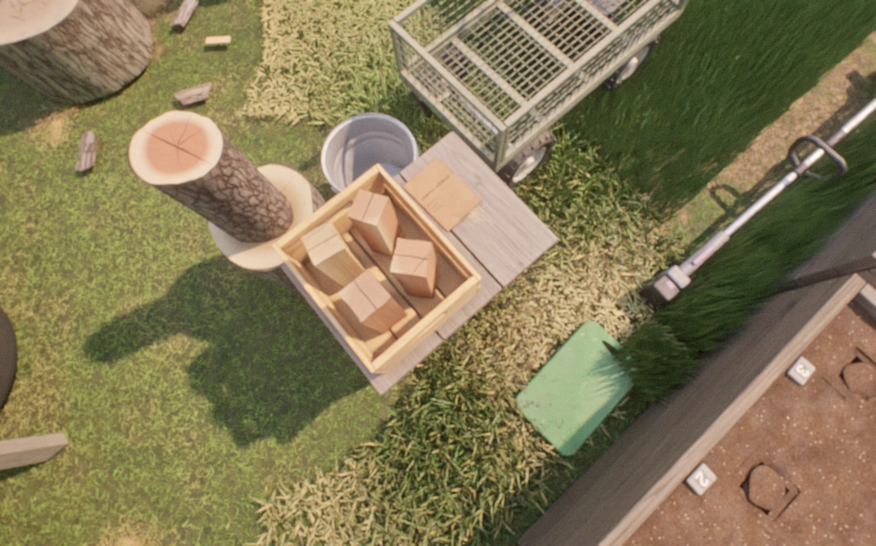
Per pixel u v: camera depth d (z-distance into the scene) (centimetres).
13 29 151.5
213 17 195.8
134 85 187.1
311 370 154.5
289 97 184.1
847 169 152.6
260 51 190.5
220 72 188.1
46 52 157.5
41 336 159.4
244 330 158.6
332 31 192.6
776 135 175.4
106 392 153.8
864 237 128.7
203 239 168.2
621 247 159.6
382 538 137.3
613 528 100.5
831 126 176.0
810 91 180.4
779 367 108.9
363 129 151.9
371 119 148.0
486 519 141.2
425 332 98.8
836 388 110.8
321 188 172.9
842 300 112.9
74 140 180.6
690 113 166.6
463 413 143.0
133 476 146.4
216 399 152.5
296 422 150.0
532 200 161.8
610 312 158.0
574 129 169.6
